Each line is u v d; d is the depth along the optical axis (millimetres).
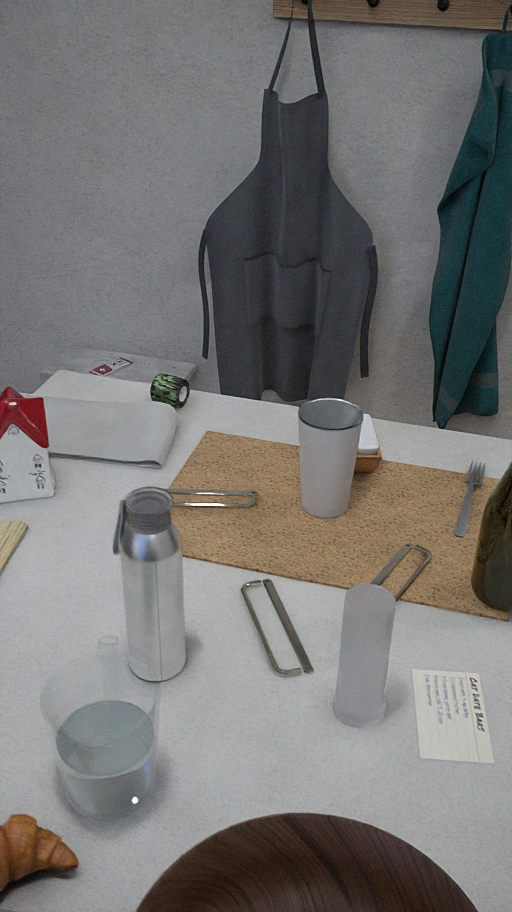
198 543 1240
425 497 1343
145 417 1484
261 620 1119
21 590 1157
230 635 1096
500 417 2503
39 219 2590
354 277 2324
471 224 2166
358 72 2154
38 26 2310
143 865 839
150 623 981
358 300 2346
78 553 1223
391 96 2160
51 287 2693
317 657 1068
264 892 775
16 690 1015
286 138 2124
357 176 2278
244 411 1558
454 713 999
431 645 1088
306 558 1217
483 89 2010
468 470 1415
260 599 1152
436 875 724
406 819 885
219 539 1248
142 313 2652
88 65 2325
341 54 2144
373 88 2163
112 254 2581
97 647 1074
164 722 981
